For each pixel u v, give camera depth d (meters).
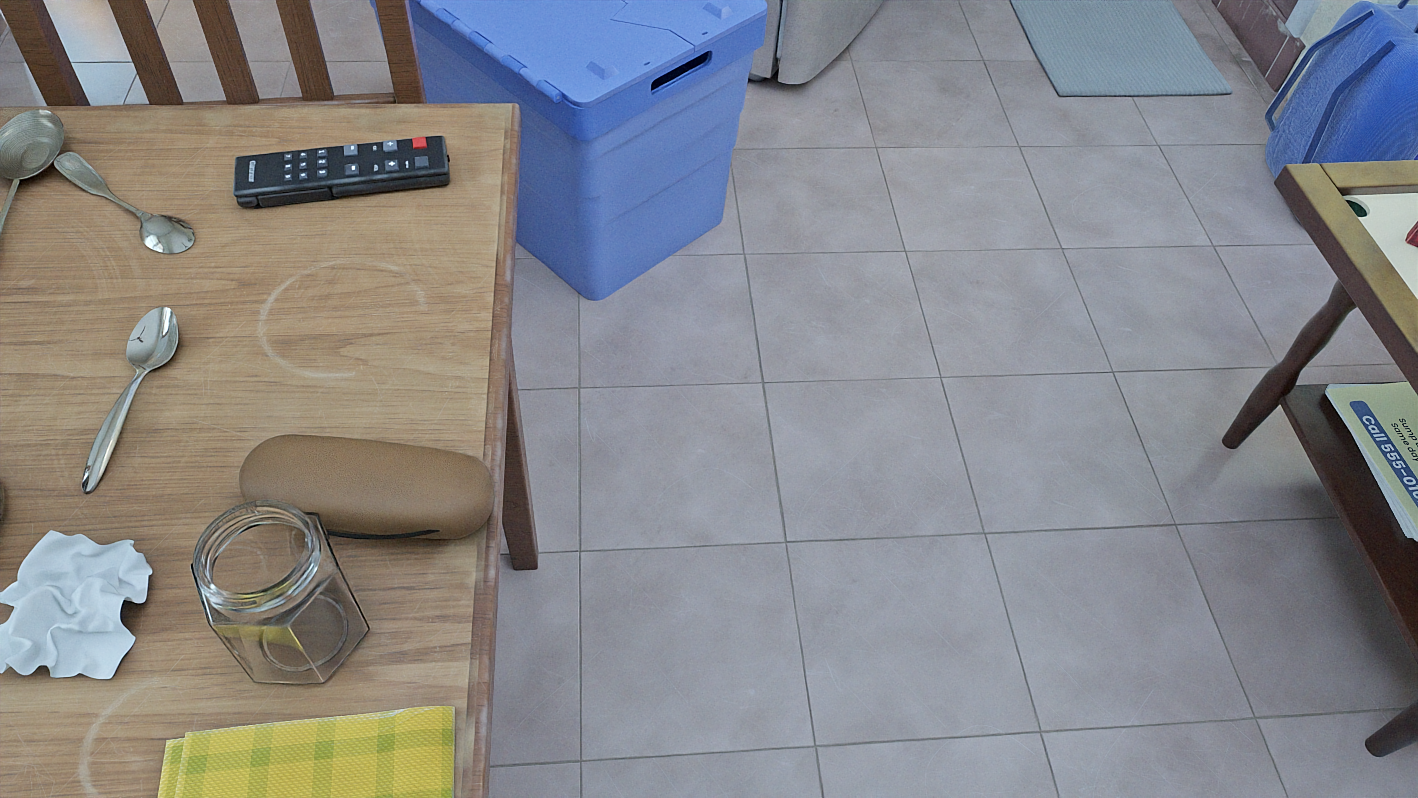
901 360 1.751
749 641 1.419
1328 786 1.336
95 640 0.592
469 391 0.719
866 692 1.383
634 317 1.779
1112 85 2.265
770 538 1.522
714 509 1.548
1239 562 1.539
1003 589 1.490
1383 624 1.487
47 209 0.808
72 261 0.775
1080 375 1.751
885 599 1.470
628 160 1.585
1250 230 2.006
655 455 1.603
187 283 0.767
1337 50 1.903
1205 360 1.788
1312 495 1.622
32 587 0.603
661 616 1.435
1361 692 1.420
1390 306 1.176
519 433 1.203
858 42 2.334
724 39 1.554
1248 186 2.090
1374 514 1.418
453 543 0.644
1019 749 1.345
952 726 1.360
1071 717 1.376
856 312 1.814
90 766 0.549
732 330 1.773
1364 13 1.836
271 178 0.814
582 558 1.485
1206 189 2.077
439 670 0.593
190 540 0.636
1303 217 1.300
